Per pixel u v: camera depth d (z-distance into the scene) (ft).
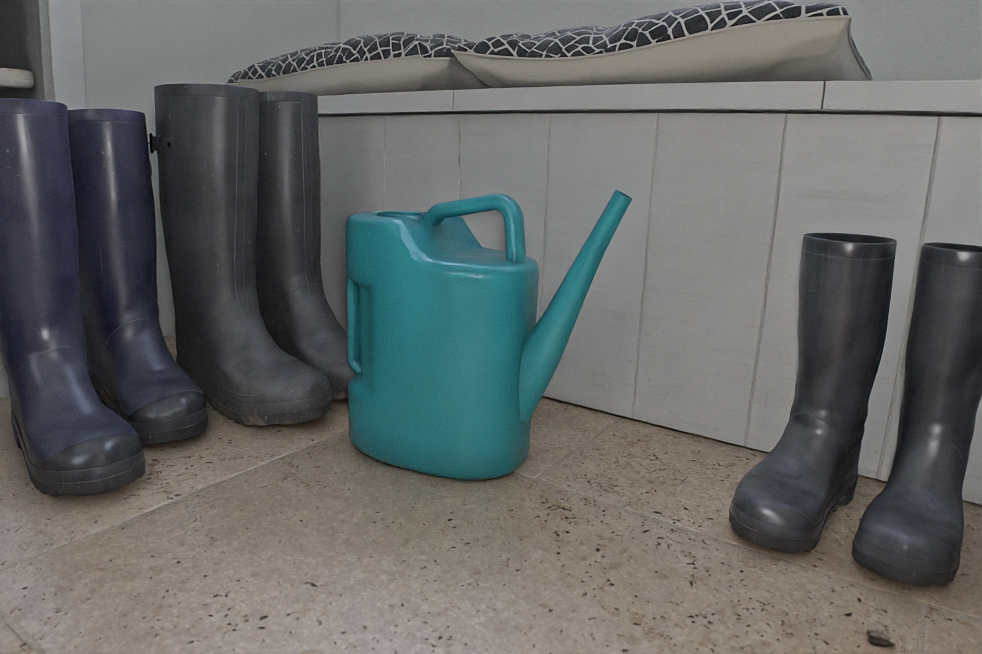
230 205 2.807
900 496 1.964
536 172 3.077
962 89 2.061
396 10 4.509
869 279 1.994
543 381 2.346
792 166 2.457
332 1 4.728
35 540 1.874
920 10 2.860
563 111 2.982
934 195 2.214
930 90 2.112
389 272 2.288
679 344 2.830
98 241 2.599
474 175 3.274
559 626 1.636
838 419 2.128
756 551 1.996
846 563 1.934
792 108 2.363
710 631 1.630
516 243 2.285
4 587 1.655
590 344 3.071
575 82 2.861
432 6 4.337
